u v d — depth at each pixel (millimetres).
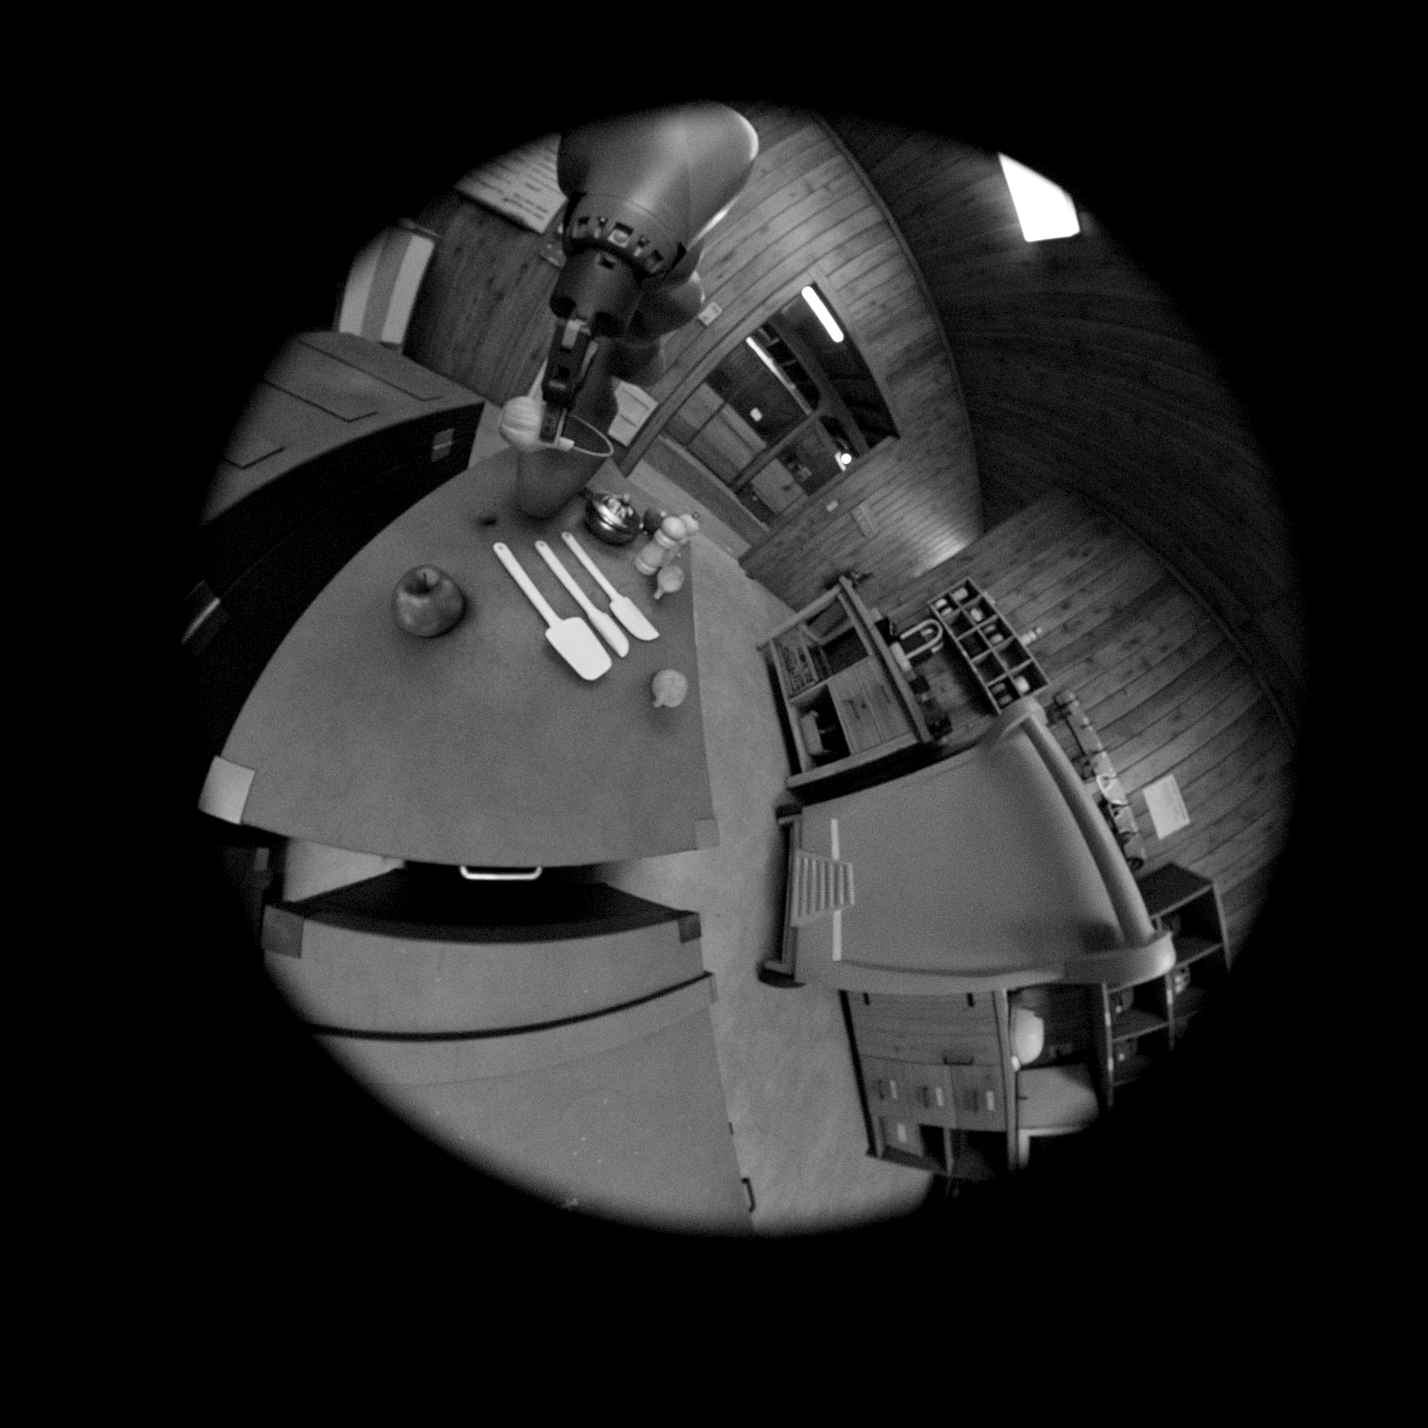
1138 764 528
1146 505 471
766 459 4590
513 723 210
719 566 2372
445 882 257
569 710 267
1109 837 249
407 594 124
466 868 193
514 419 125
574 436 311
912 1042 466
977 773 706
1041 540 1141
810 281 726
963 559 1557
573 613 328
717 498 3747
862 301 819
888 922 588
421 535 175
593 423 589
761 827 1180
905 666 1546
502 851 148
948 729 1233
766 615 2638
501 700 209
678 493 2593
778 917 933
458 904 189
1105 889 220
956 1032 395
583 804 228
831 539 2653
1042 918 301
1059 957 206
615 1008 163
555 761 228
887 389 1361
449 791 137
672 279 147
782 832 1265
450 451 326
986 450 1585
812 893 808
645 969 220
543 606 284
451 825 126
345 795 66
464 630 199
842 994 834
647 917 299
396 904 110
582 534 405
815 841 992
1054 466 999
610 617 379
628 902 380
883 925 591
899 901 617
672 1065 138
